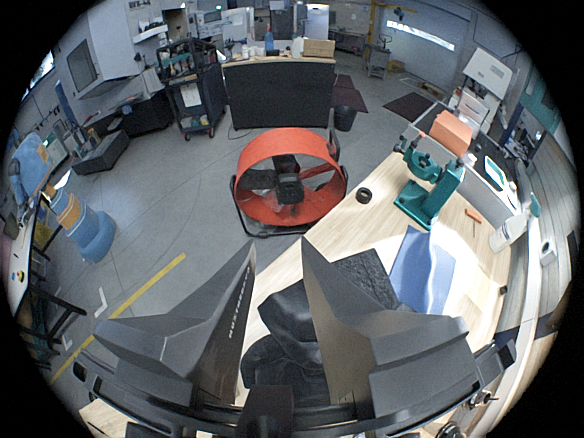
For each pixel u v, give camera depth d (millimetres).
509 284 422
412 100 3171
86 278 1259
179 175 1941
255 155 1000
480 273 428
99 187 1953
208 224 1606
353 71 4030
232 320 70
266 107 2071
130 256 1428
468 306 380
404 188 591
